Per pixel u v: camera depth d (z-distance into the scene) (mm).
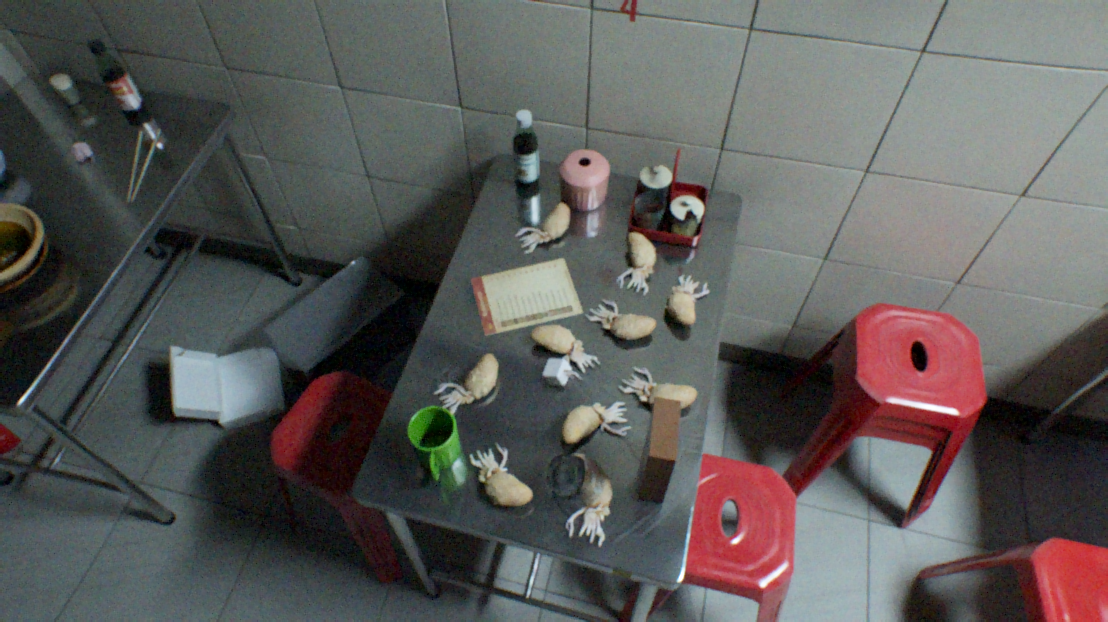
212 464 2187
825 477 2117
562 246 1657
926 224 1686
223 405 2288
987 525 2031
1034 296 1778
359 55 1718
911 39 1350
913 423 1680
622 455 1371
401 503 1331
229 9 1711
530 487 1341
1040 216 1589
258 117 1985
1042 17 1267
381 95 1801
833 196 1690
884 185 1628
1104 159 1448
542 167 1800
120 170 1826
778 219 1789
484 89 1700
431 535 2050
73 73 2040
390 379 2331
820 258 1862
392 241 2285
